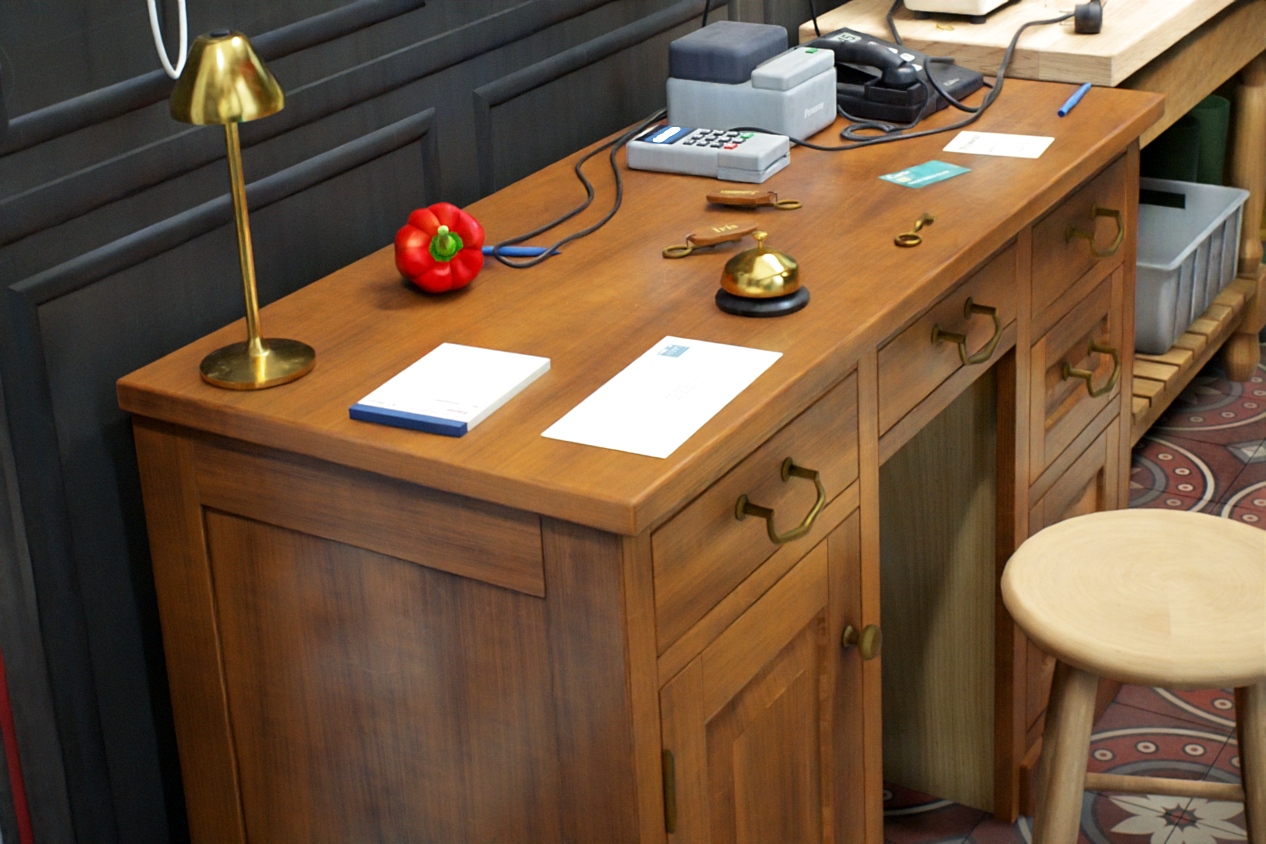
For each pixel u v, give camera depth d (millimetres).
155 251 1838
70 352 1772
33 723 1774
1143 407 2984
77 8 1728
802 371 1709
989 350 2022
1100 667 1873
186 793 1920
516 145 2301
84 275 1767
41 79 1705
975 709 2377
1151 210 3499
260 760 1854
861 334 1792
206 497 1776
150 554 1889
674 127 2300
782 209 2089
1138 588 1976
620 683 1574
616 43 2440
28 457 1747
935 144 2292
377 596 1704
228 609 1815
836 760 1929
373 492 1660
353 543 1692
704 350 1758
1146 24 2672
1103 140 2273
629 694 1578
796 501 1783
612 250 2019
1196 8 2802
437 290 1902
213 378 1745
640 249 2017
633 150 2256
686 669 1651
